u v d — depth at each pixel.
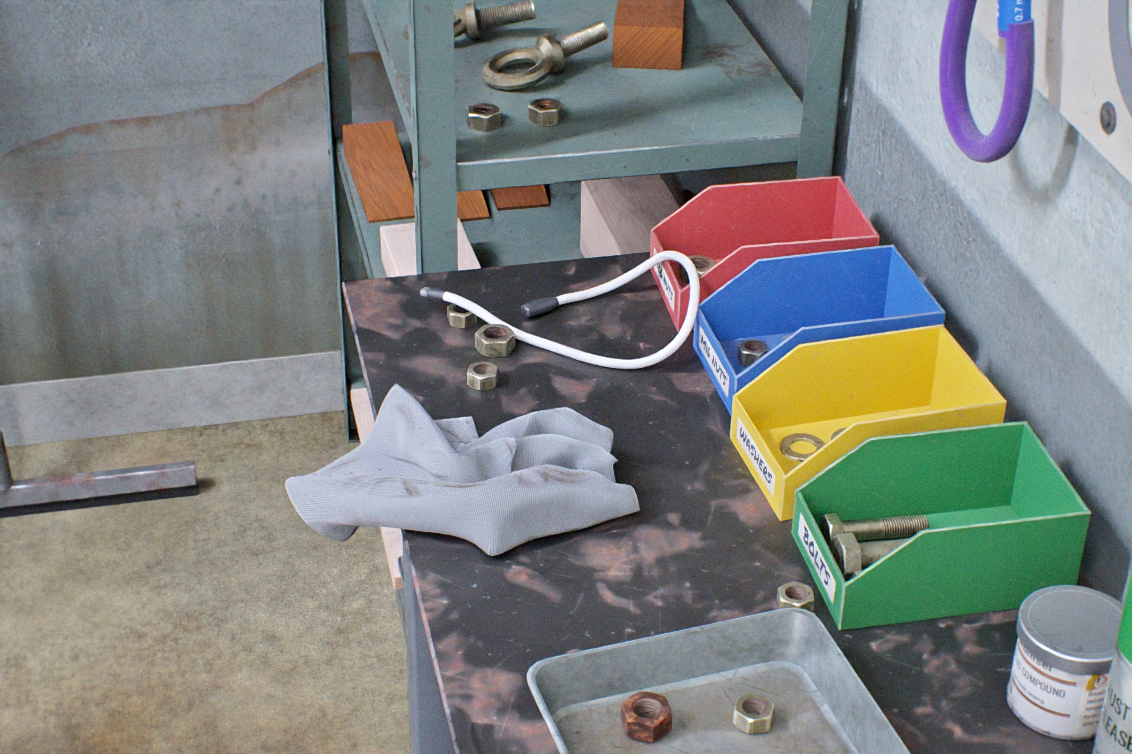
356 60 2.740
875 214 1.811
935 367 1.576
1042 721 1.276
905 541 1.408
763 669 1.325
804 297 1.673
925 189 1.685
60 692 2.497
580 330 1.695
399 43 2.010
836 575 1.358
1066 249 1.430
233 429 2.997
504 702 1.298
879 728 1.234
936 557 1.345
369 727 2.451
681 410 1.593
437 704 1.941
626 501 1.452
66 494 2.799
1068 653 1.242
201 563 2.721
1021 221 1.501
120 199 2.775
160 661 2.549
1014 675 1.292
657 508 1.481
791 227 1.792
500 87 1.911
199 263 2.857
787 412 1.561
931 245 1.685
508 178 1.803
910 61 1.688
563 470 1.435
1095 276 1.390
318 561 2.728
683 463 1.531
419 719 1.946
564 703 1.287
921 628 1.368
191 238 2.832
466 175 1.791
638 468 1.524
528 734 1.273
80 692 2.497
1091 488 1.432
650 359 1.638
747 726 1.267
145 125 2.723
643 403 1.601
